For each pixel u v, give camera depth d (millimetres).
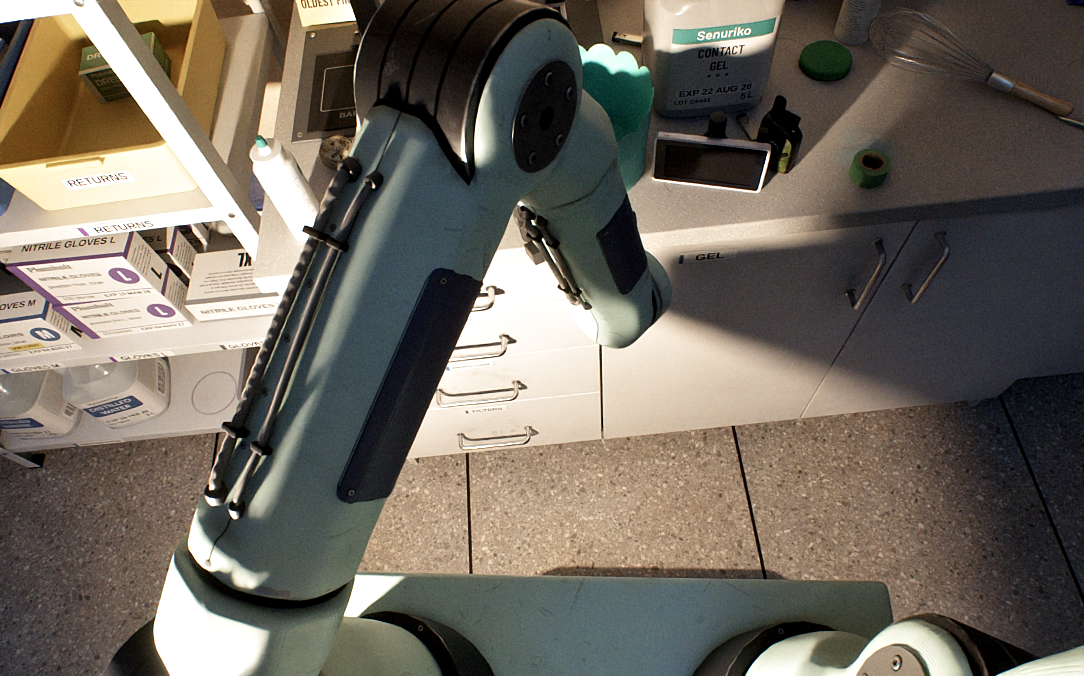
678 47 939
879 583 609
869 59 1082
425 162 346
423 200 349
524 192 386
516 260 992
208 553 370
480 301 1123
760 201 974
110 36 791
